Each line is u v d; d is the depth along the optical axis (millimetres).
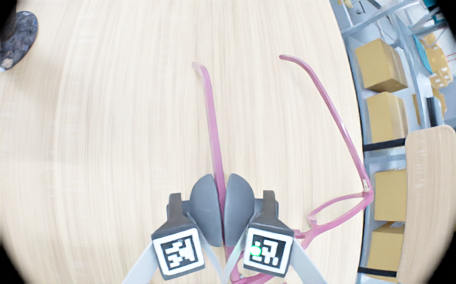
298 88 186
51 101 108
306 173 176
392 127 1105
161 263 76
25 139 97
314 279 60
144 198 126
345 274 185
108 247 111
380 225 1211
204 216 99
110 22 130
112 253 111
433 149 322
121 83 129
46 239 93
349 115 213
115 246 113
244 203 102
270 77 176
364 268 451
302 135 180
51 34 110
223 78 159
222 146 151
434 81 2460
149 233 123
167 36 146
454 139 271
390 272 374
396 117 1157
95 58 124
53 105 109
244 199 103
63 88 113
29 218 90
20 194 90
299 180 172
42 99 105
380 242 1071
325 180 185
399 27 918
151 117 135
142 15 140
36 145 101
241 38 171
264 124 166
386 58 1103
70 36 117
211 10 164
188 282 126
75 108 115
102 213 113
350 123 212
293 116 179
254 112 164
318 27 218
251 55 172
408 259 332
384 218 1099
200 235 91
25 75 100
